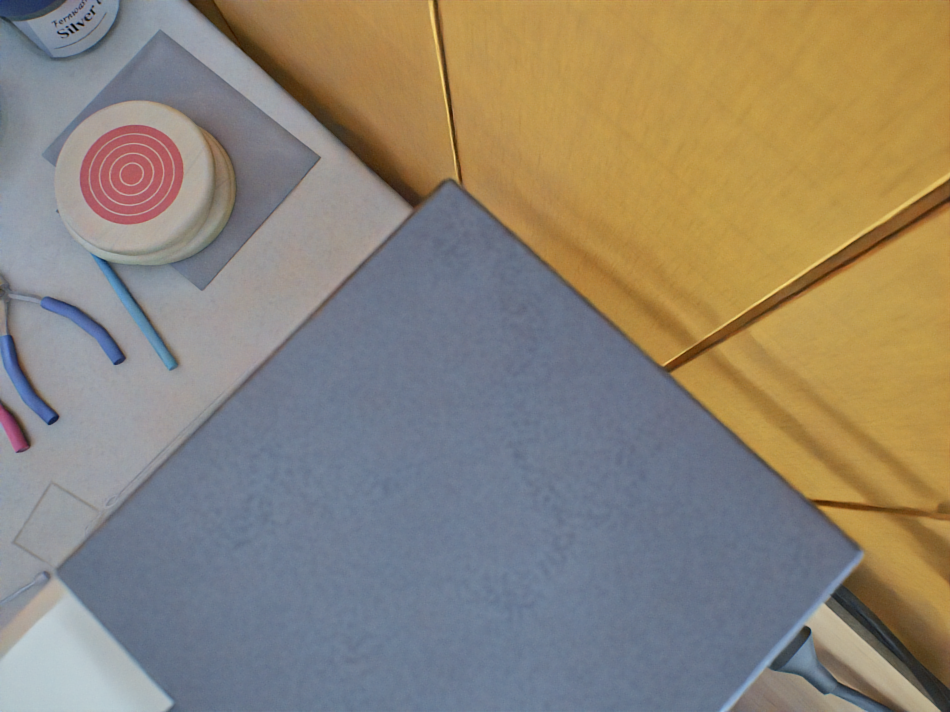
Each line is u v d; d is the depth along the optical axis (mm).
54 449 509
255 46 567
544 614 146
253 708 146
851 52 141
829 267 210
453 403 153
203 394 511
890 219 174
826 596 146
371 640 147
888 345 215
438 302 155
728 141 195
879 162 159
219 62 544
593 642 145
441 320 155
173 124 497
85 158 495
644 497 149
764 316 264
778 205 201
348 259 521
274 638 147
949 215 156
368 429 152
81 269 526
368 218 525
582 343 153
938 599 369
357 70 407
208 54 545
